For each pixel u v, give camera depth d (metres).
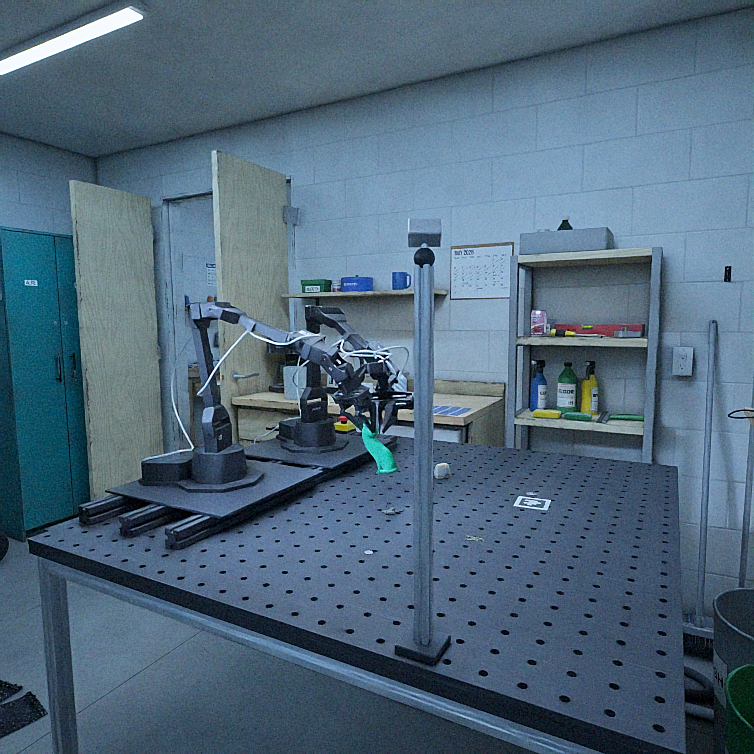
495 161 2.551
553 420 2.251
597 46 2.300
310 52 2.374
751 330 2.143
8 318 3.021
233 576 0.968
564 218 2.332
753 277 2.122
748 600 1.535
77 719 1.763
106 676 1.975
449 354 2.758
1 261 2.987
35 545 1.129
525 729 0.663
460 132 2.617
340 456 1.617
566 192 2.417
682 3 2.022
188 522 1.126
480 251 2.624
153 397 3.633
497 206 2.568
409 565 1.006
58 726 1.179
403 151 2.767
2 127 3.270
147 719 1.761
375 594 0.901
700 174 2.171
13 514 3.189
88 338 3.208
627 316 2.349
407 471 1.619
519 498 1.371
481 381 2.692
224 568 0.999
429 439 0.714
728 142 2.117
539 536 1.134
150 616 2.371
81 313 3.168
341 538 1.131
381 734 1.691
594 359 2.431
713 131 2.137
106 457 3.348
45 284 3.190
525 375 2.543
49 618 1.152
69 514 3.386
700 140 2.160
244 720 1.754
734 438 2.206
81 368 3.409
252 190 2.781
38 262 3.149
